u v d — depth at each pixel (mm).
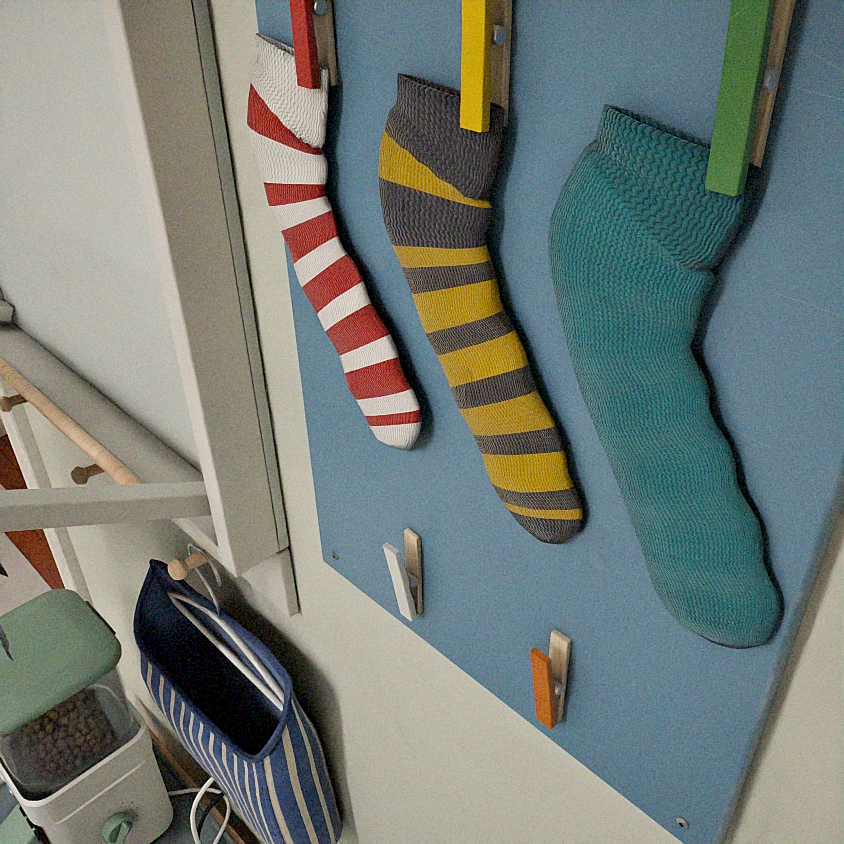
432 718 676
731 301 305
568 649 464
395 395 465
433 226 383
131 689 1563
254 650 816
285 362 605
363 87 399
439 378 451
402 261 417
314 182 440
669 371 325
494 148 344
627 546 399
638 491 361
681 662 406
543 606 469
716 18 267
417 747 721
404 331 456
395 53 374
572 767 552
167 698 919
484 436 430
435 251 391
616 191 306
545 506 416
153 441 829
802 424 305
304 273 481
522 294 380
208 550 723
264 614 861
